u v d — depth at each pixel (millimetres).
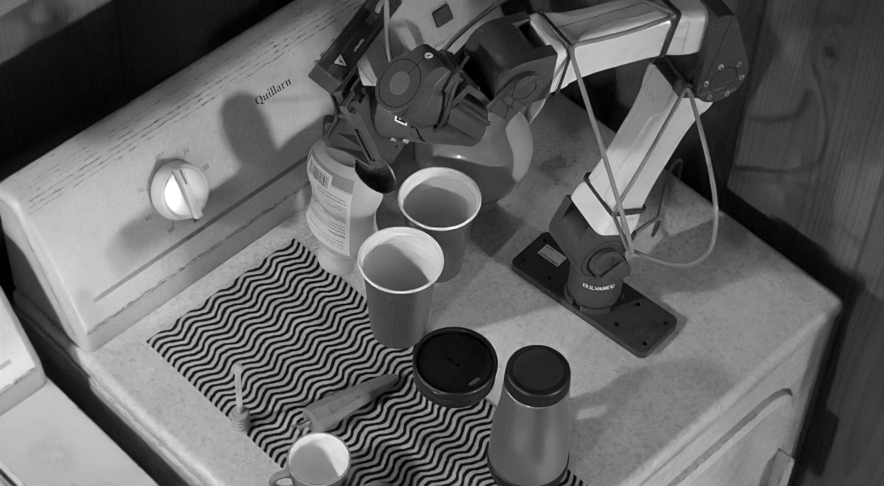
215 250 2307
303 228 2366
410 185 2274
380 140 1994
